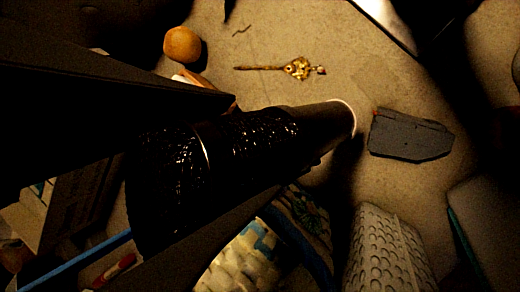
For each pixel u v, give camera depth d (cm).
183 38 24.5
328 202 26.3
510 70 21.3
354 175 25.4
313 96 25.6
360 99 24.6
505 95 21.6
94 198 30.8
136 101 5.7
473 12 21.6
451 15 20.8
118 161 31.4
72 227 29.6
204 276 19.4
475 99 22.2
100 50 31.8
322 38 24.9
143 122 6.3
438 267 24.3
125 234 13.7
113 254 34.9
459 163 23.0
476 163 22.6
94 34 23.6
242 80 27.3
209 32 27.7
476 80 22.0
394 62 23.5
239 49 27.0
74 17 20.6
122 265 32.2
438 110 23.0
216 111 8.3
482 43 21.7
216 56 27.8
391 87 23.8
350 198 25.7
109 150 6.3
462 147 22.8
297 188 24.5
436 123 21.3
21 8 16.9
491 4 21.2
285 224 15.7
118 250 34.6
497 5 21.1
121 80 5.1
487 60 21.7
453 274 96.4
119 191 33.3
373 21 23.6
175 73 29.3
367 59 24.1
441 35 22.4
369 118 24.5
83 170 26.7
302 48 25.4
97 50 31.9
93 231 33.4
